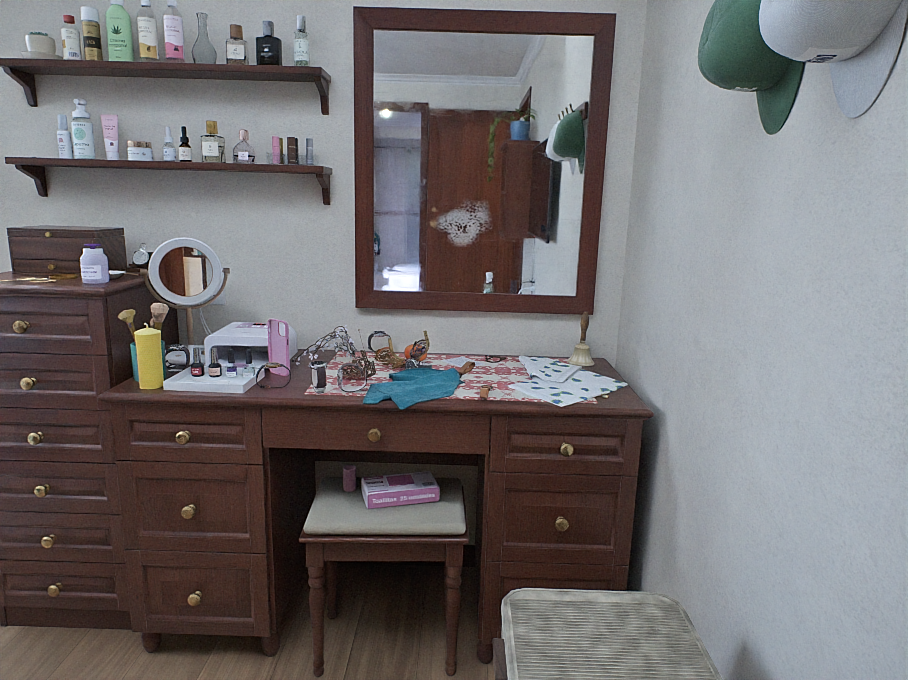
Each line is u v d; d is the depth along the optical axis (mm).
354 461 2069
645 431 1658
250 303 1967
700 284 1306
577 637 996
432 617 1887
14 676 1613
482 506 1628
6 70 1728
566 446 1492
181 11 1784
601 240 1911
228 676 1634
